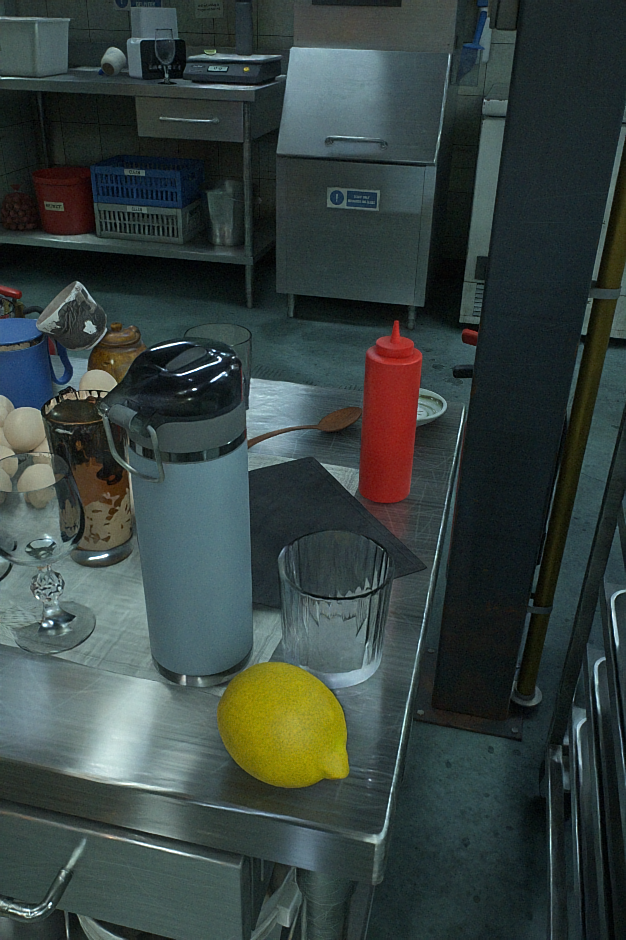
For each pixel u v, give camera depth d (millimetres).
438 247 3526
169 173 3386
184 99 3115
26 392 999
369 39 3024
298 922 1024
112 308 3458
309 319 3392
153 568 570
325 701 532
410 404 808
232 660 614
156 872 578
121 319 3345
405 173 2996
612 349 3171
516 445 1236
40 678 633
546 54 980
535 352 1160
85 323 972
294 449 959
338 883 589
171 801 547
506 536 1318
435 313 3489
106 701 614
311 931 631
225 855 560
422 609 714
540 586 1419
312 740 515
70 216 3577
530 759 1452
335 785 553
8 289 2074
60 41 3344
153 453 518
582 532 2075
